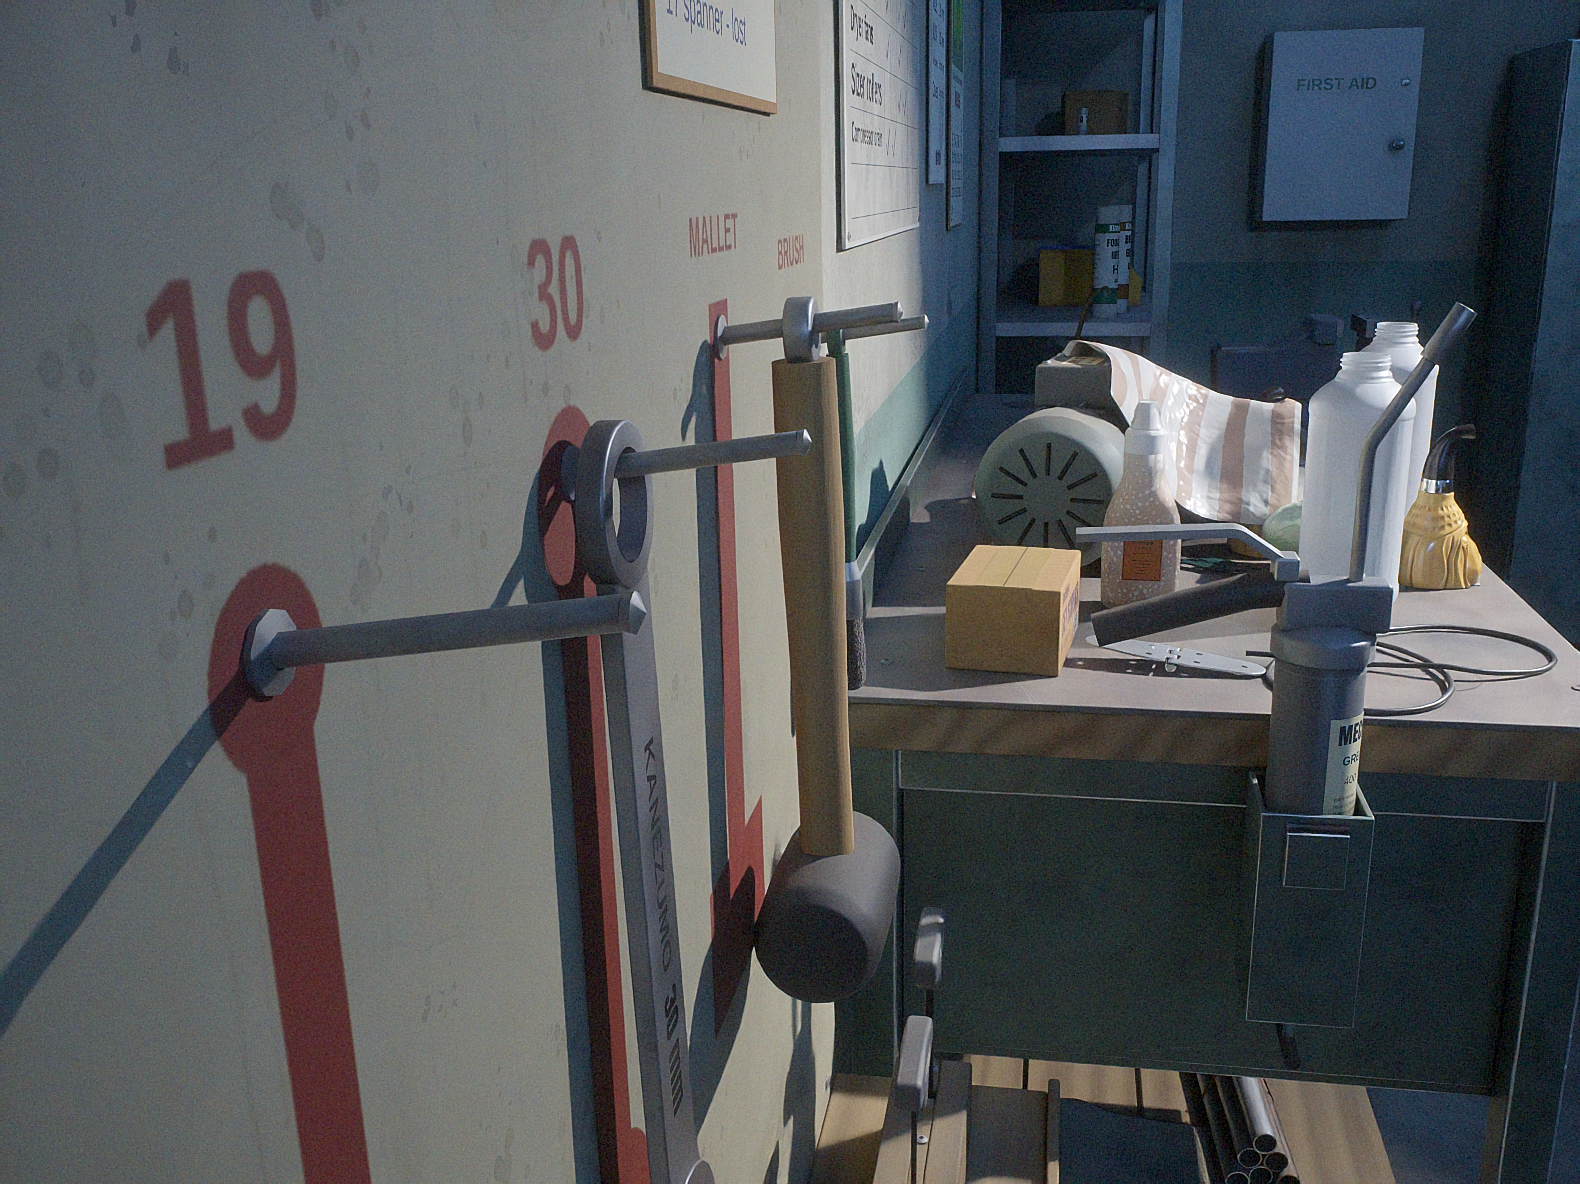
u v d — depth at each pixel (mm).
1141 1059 1182
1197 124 3755
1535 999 1066
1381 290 3789
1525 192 3453
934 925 867
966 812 1143
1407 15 3596
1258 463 1413
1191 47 3705
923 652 1168
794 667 629
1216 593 944
